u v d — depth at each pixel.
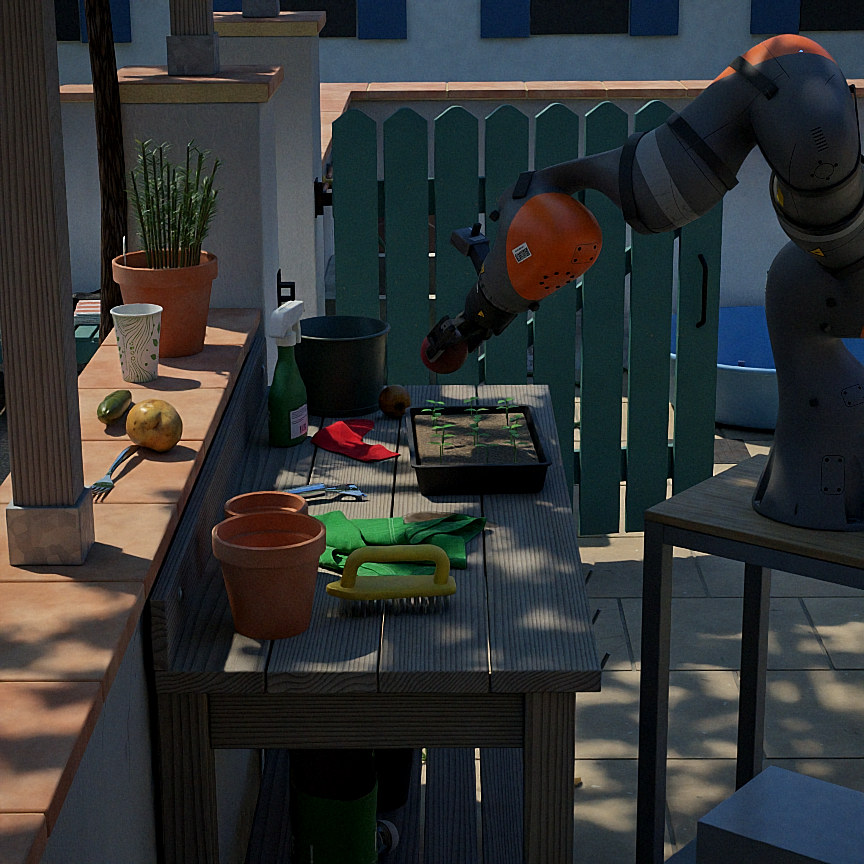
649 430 5.007
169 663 2.273
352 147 4.673
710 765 3.936
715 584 4.913
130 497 2.451
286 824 3.166
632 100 6.707
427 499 2.874
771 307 2.944
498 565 2.604
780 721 4.134
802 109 2.518
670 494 5.605
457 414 3.163
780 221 2.767
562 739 2.316
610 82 6.861
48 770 1.718
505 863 3.038
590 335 4.908
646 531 3.041
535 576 2.563
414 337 4.833
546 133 4.741
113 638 2.007
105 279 3.433
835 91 2.532
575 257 2.675
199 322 3.136
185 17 3.446
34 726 1.805
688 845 3.315
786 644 4.536
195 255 3.107
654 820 3.168
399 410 3.270
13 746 1.765
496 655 2.311
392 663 2.291
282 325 3.073
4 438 6.197
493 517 2.793
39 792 1.678
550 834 2.352
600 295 4.882
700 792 3.823
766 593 3.358
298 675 2.274
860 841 3.118
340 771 2.751
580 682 2.273
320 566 2.606
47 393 2.162
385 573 2.571
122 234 3.418
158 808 2.392
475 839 3.113
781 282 2.915
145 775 2.293
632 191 2.623
